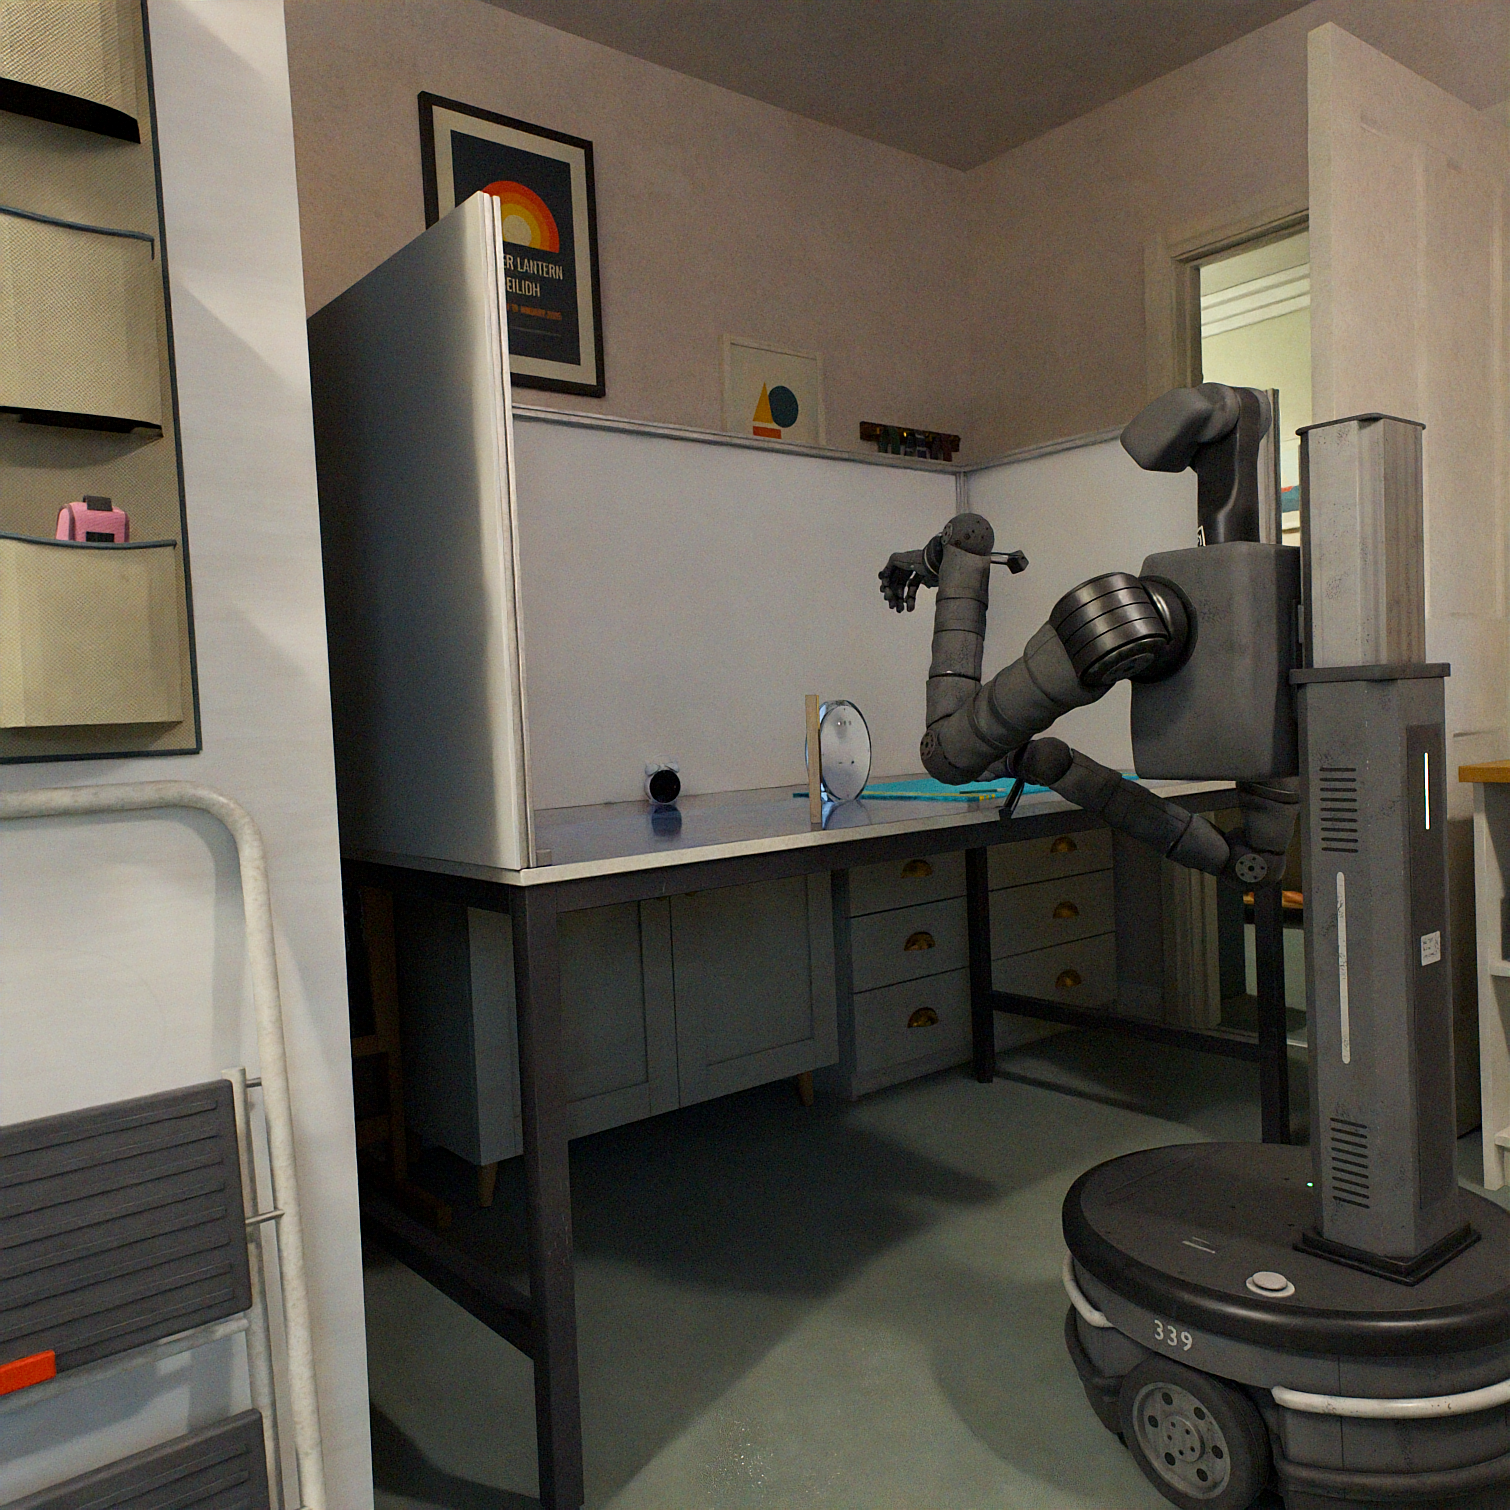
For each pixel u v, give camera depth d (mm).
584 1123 2406
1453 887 2464
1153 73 3237
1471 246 2516
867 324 3522
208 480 1108
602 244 2975
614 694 2347
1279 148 3028
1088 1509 1408
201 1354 1109
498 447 1335
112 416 1004
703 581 2478
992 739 1573
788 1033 2739
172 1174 1023
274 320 1143
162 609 1023
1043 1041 3300
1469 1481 1283
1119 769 2672
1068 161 3486
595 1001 2429
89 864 1050
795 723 2633
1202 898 3350
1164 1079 2935
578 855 1467
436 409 1426
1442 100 2398
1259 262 4697
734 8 2846
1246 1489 1332
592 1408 1652
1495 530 2599
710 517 2489
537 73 2866
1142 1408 1432
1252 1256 1426
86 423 1023
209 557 1108
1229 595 1390
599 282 2942
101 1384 1060
